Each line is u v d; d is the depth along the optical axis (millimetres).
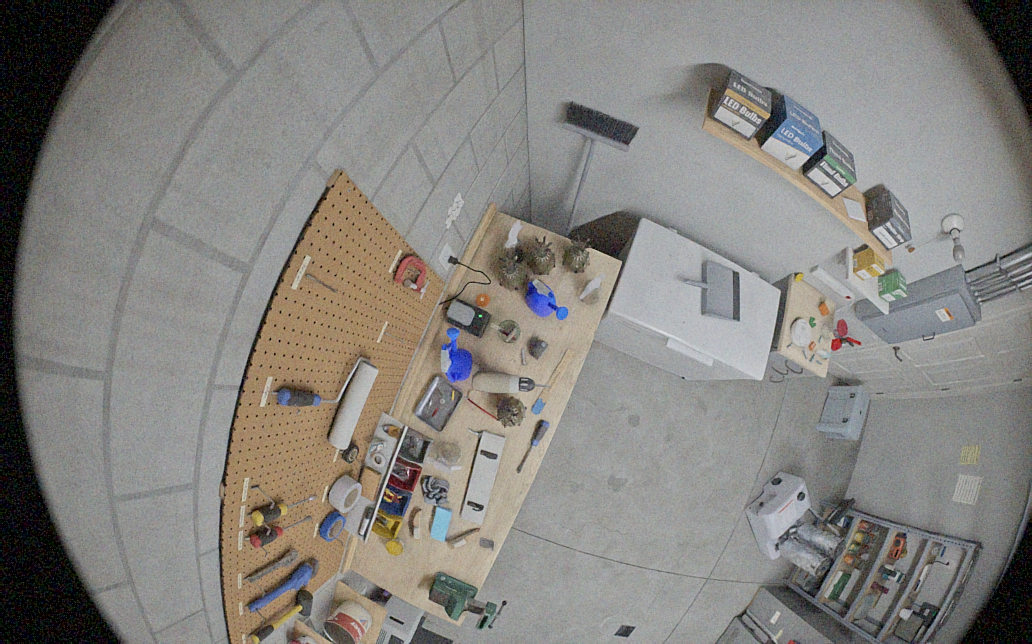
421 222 832
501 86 869
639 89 860
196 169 203
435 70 554
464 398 1200
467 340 1241
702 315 1317
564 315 1103
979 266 379
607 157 1265
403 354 1005
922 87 233
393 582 1034
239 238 316
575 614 1762
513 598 1791
